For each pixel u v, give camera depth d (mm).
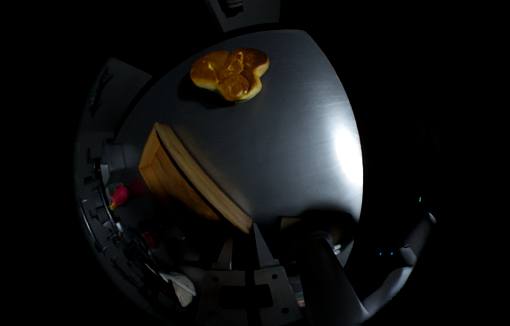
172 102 201
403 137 433
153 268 345
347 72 808
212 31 782
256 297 51
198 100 197
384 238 676
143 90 946
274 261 111
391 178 679
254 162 213
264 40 156
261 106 193
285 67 172
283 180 215
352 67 766
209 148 214
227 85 142
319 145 197
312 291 93
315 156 202
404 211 407
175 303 805
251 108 195
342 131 187
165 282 1182
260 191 222
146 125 216
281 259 242
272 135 201
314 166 205
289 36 146
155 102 202
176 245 290
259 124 199
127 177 264
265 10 368
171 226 270
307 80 174
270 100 189
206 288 61
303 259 173
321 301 63
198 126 208
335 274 100
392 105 500
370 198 1085
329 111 182
